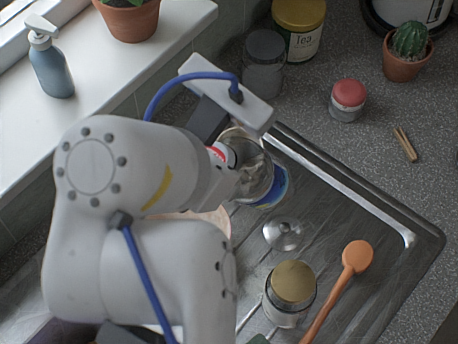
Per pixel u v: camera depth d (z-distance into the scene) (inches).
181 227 16.62
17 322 38.46
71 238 17.13
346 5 51.35
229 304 16.61
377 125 45.61
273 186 28.26
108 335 16.69
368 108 46.34
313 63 48.41
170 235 16.43
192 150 19.98
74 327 41.39
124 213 16.52
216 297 16.01
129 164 16.49
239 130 41.45
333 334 38.34
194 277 15.72
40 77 37.00
